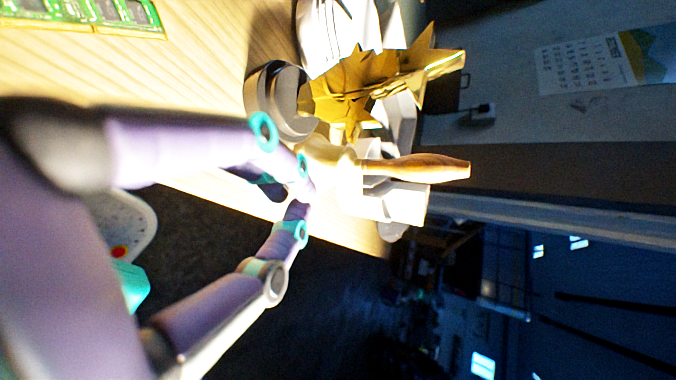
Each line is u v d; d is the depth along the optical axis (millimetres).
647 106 535
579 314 5907
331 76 130
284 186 104
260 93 135
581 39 715
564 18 789
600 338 4606
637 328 3960
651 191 352
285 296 1548
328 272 2103
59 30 73
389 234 372
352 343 2968
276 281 71
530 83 762
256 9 147
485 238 4378
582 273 6037
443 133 885
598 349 4935
